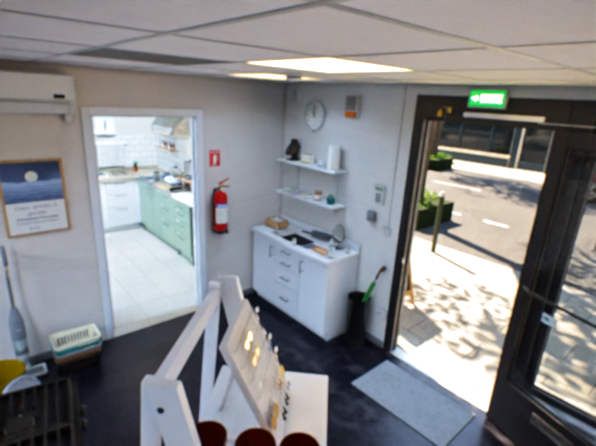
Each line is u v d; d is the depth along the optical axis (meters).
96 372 3.254
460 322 4.294
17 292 3.107
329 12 0.692
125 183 6.237
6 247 2.979
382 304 3.691
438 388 3.276
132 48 1.477
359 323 3.701
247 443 0.819
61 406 1.706
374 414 2.969
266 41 1.102
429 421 2.924
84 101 3.055
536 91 2.450
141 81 3.283
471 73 1.802
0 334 3.108
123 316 4.075
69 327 3.438
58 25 1.006
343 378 3.335
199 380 3.225
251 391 0.833
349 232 3.862
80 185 3.194
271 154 4.350
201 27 0.907
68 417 1.651
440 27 0.772
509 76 1.855
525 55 1.093
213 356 1.122
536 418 2.594
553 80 1.931
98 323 3.596
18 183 2.910
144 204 6.339
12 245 3.001
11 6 0.788
